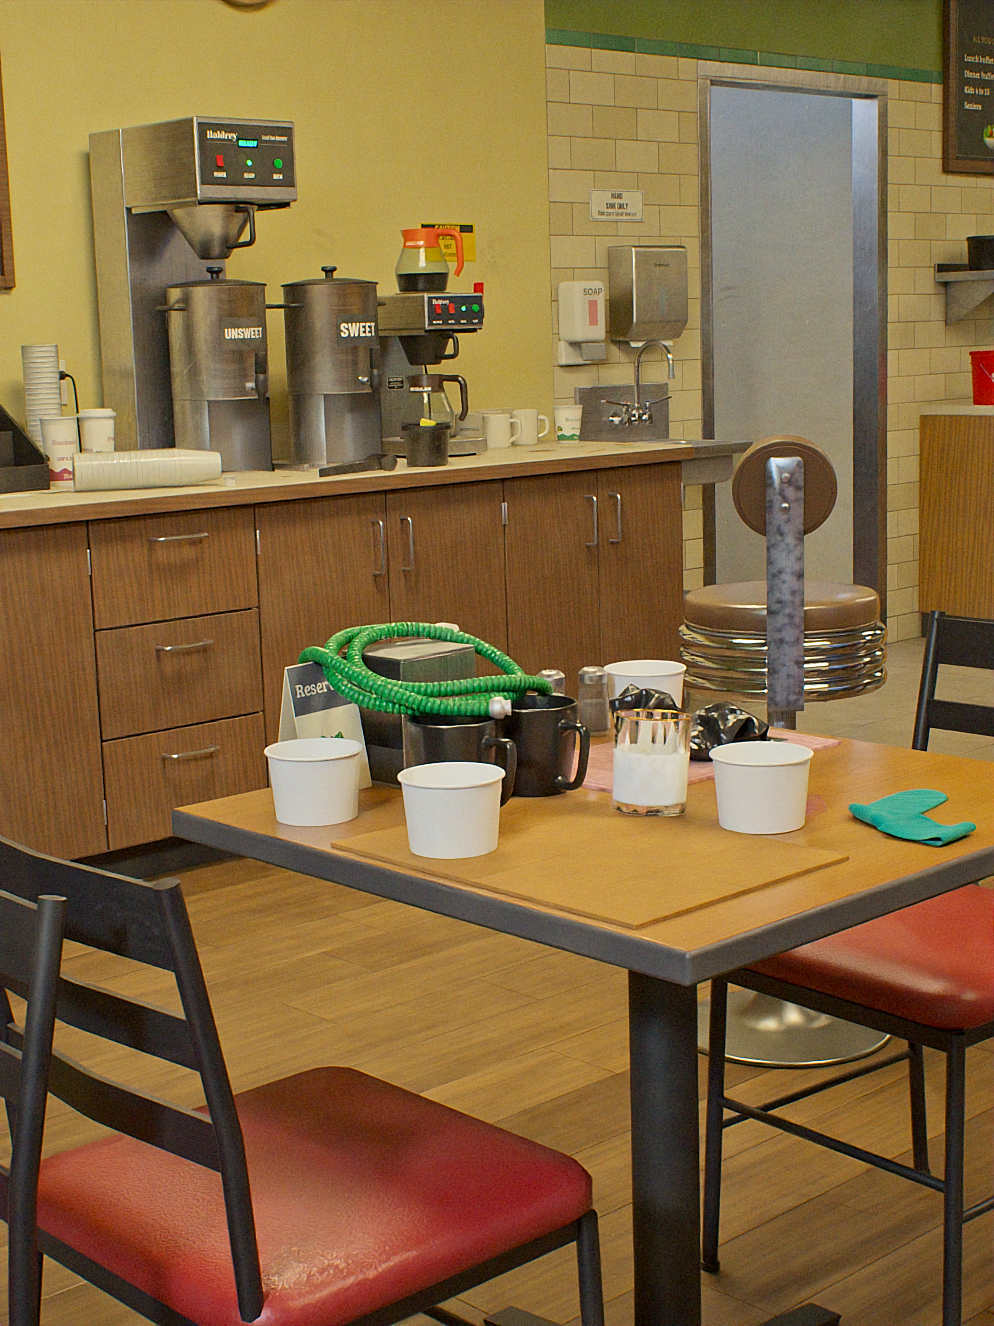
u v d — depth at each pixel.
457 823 1.919
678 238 6.616
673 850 1.935
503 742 2.063
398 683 2.154
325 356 5.082
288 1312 1.615
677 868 1.871
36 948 1.482
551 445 5.813
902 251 7.461
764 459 3.173
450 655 2.265
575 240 6.294
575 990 3.789
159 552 4.505
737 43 6.720
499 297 6.101
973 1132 3.076
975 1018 2.294
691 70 6.577
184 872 4.703
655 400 6.513
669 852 1.928
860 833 1.993
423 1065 3.428
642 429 6.561
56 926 1.482
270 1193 1.801
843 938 2.493
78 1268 1.816
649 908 1.746
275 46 5.444
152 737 4.544
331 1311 1.637
